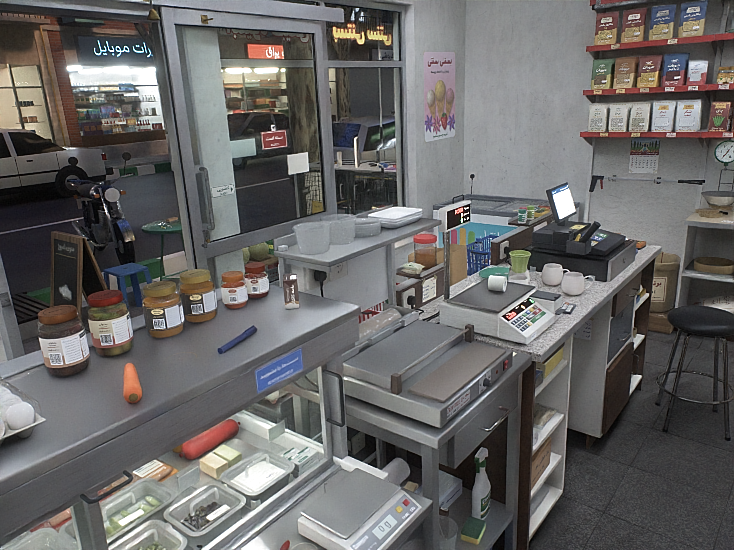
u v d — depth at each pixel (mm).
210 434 1927
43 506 998
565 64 4707
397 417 1707
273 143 3516
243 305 1621
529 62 4875
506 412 1869
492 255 3079
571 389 2996
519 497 2284
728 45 4026
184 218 3530
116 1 2735
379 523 1489
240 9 3181
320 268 1736
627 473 2842
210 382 1231
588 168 4758
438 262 3095
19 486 962
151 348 1389
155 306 1410
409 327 2064
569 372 2421
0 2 2383
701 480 2779
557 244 2917
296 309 1595
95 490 1073
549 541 2447
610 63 4280
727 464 2885
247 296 1633
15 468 961
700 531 2475
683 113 4064
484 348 1940
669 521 2534
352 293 2156
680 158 4371
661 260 4561
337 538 1438
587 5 4501
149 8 2863
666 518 2551
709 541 2423
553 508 2630
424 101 4816
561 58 4713
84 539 1189
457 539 2118
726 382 3017
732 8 3963
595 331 2836
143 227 5233
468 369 1802
